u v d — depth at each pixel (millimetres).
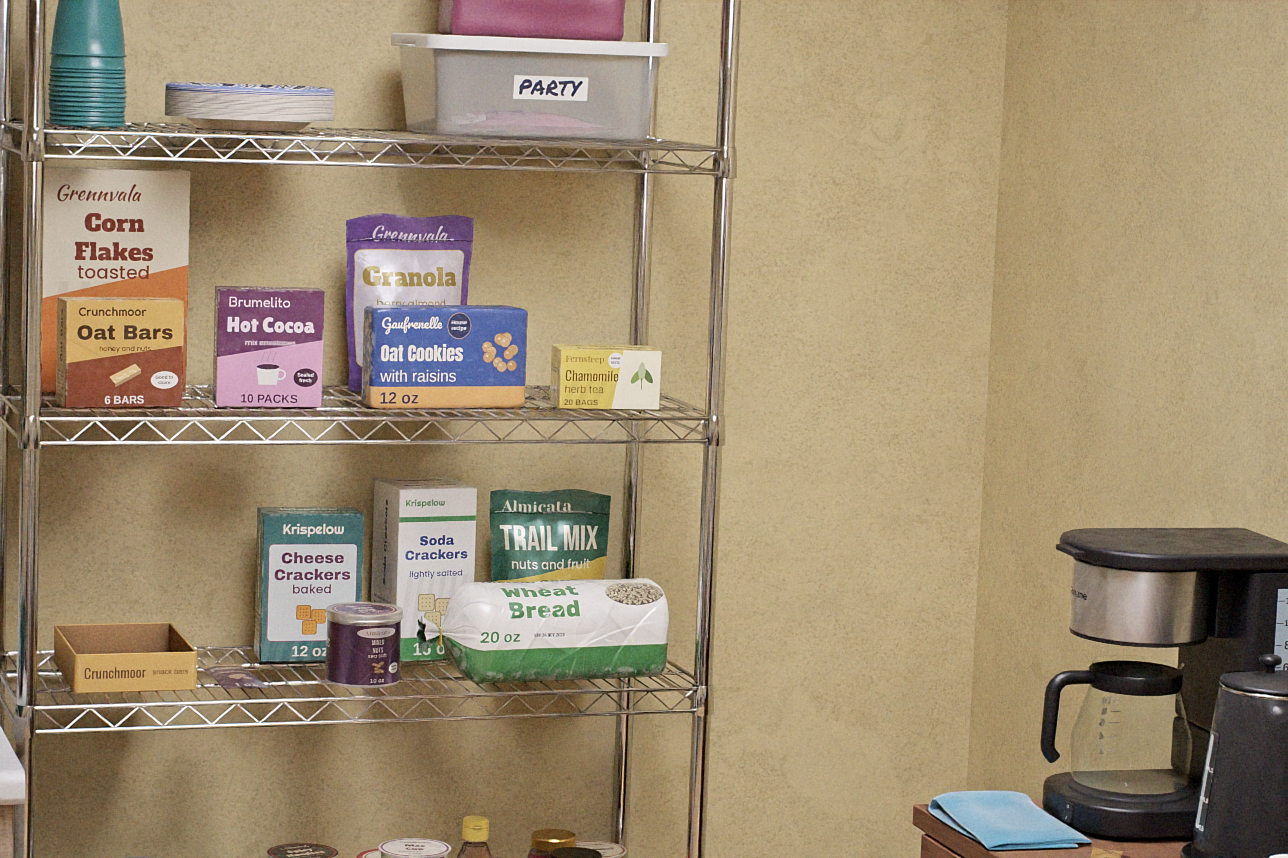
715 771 4558
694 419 4098
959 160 4549
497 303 4363
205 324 4240
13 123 4006
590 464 4436
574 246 4386
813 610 4572
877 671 4617
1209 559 3504
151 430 4236
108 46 3908
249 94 3926
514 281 4366
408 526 4207
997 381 4579
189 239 4218
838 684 4600
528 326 4381
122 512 4239
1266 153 3835
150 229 4090
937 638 4640
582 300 4400
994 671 4592
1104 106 4249
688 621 4514
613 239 4402
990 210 4575
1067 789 3606
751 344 4487
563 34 4070
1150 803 3553
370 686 4053
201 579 4285
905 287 4550
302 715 4354
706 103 4418
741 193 4452
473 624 4078
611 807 4515
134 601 4260
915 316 4560
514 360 4092
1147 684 3551
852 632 4596
